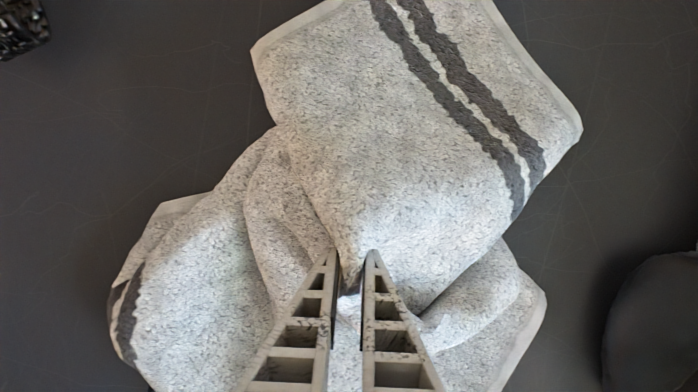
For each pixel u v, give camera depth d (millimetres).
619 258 275
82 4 274
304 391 153
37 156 279
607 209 274
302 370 167
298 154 218
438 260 226
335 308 189
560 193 274
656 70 270
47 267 282
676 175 272
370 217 198
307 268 249
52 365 285
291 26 245
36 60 276
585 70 270
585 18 269
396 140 224
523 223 275
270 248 249
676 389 256
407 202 206
